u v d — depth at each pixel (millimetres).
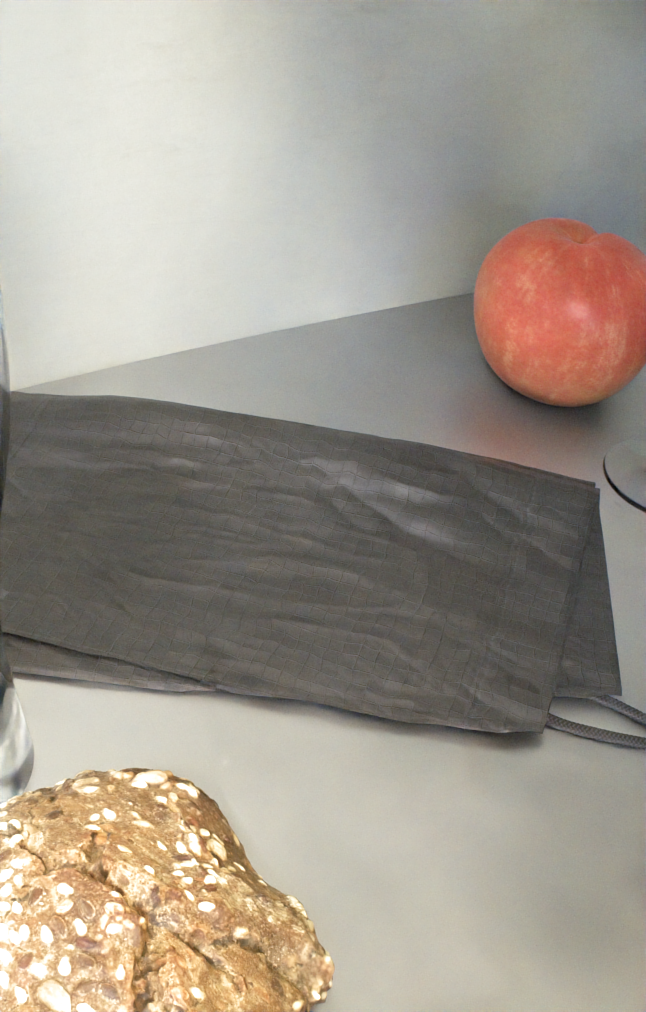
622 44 503
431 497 426
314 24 440
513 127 514
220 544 417
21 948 261
